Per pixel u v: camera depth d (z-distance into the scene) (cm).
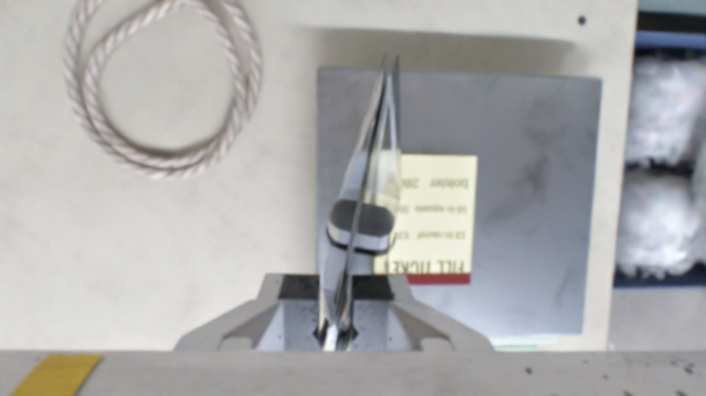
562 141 39.1
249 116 39.6
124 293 41.0
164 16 38.5
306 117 40.9
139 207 40.2
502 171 38.8
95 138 38.1
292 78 40.3
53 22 37.6
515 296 40.5
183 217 40.8
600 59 43.3
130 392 5.2
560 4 42.2
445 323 8.6
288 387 5.4
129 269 40.8
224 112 40.0
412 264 38.1
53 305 40.5
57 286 40.3
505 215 39.4
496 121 38.2
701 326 140.8
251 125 40.5
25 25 37.4
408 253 38.0
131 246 40.6
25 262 39.7
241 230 41.5
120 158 38.6
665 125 57.5
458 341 7.9
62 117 38.6
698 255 61.3
